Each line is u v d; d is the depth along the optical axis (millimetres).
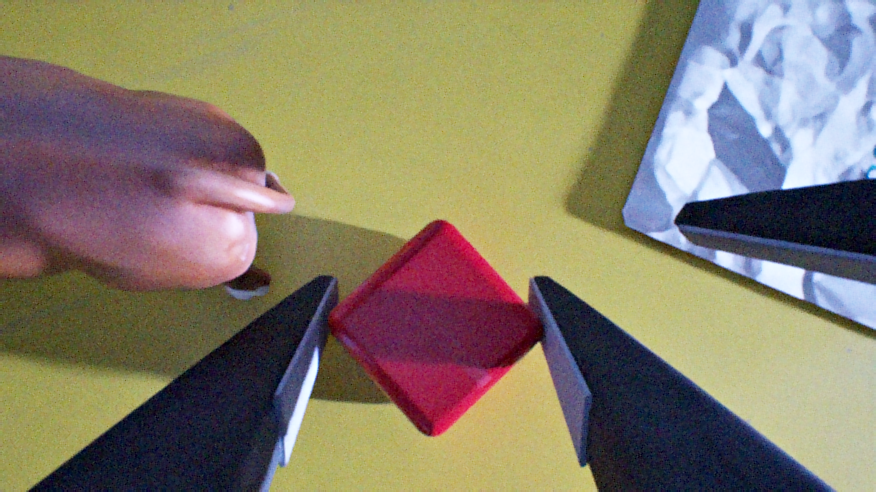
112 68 173
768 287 175
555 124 177
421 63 177
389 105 175
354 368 166
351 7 178
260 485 92
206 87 173
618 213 175
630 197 174
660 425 91
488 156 175
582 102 179
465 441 166
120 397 162
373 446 164
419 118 175
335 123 174
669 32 183
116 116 103
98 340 164
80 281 165
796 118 180
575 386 108
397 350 131
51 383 162
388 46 177
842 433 171
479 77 178
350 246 170
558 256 173
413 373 131
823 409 172
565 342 121
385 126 175
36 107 101
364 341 131
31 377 162
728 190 176
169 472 79
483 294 134
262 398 99
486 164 175
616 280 173
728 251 107
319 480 162
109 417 162
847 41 184
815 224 90
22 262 109
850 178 179
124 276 109
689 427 90
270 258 169
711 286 174
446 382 131
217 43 175
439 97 177
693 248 173
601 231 174
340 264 169
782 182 177
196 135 104
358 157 173
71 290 165
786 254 95
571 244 173
